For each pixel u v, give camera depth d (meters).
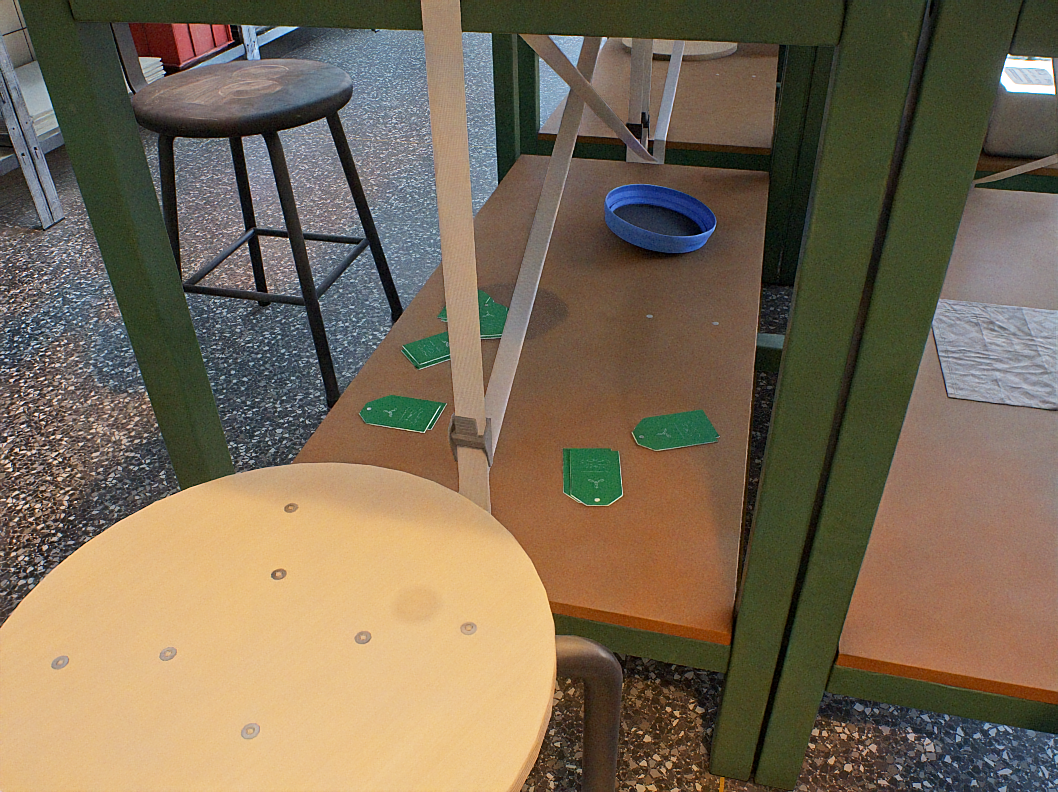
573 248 1.368
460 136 0.544
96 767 0.388
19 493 1.244
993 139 1.640
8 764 0.389
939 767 0.865
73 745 0.397
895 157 0.511
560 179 1.025
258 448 1.318
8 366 1.527
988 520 0.848
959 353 1.093
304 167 2.303
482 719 0.405
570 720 0.921
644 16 0.477
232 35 2.783
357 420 1.008
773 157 1.566
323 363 1.362
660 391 1.042
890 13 0.443
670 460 0.935
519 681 0.421
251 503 0.532
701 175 1.610
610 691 0.475
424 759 0.388
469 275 0.601
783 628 0.721
